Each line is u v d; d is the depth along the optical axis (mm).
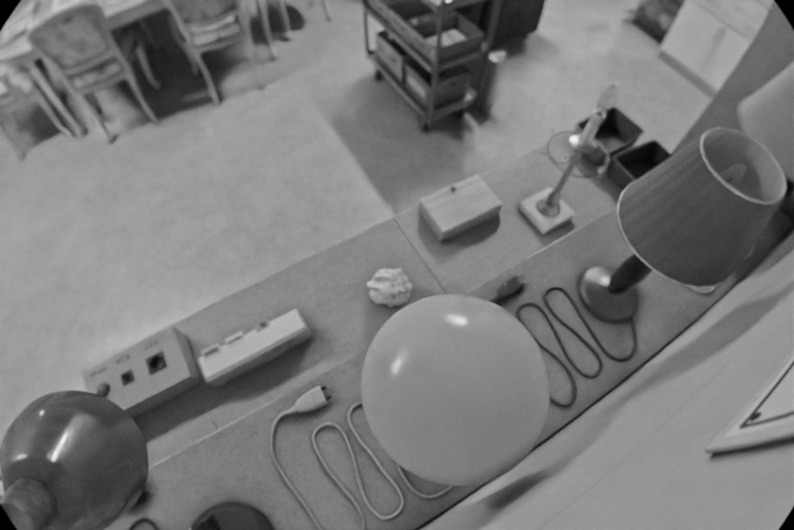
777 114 616
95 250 2062
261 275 2001
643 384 556
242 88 2694
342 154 2397
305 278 994
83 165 2363
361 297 971
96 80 2091
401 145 2437
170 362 826
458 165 2365
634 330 741
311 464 633
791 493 116
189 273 2002
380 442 445
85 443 333
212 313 947
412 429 408
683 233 481
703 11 2462
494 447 401
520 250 1040
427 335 439
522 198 1122
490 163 2376
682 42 2731
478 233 1064
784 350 263
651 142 1149
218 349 845
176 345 844
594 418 569
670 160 505
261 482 618
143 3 1965
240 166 2346
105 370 812
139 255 2050
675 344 687
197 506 596
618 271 706
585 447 440
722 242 460
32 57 1891
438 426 400
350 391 690
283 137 2462
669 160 509
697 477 196
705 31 2530
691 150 465
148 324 1867
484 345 429
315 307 957
